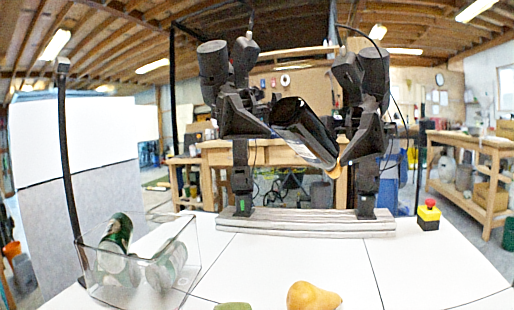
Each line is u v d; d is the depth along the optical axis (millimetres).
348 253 550
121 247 354
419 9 2740
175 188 2440
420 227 595
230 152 1915
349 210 717
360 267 483
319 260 539
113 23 2753
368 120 286
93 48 3266
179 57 5061
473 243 1405
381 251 528
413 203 2619
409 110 4596
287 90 2299
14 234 1656
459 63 4121
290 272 505
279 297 425
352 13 3472
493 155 1288
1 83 2170
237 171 726
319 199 2091
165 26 3183
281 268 524
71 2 1654
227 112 321
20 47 1740
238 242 663
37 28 1691
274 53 2113
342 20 3548
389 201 1377
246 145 721
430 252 464
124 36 3338
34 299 885
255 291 448
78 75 4156
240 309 378
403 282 396
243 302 392
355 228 616
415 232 579
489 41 2656
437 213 549
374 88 348
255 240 671
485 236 1352
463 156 3941
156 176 5688
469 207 1708
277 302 411
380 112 361
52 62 2934
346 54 318
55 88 3610
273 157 1812
